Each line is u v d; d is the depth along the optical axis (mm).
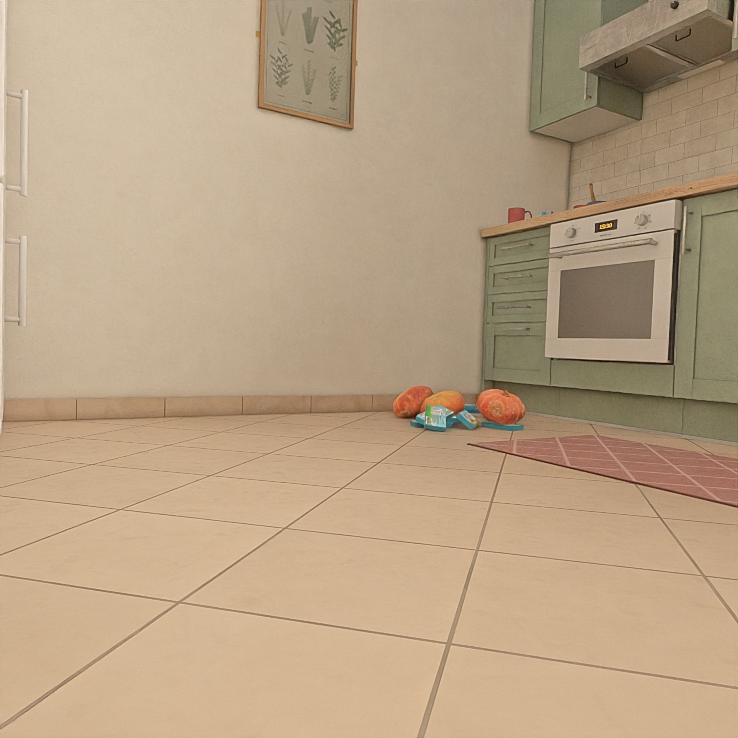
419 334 2992
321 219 2701
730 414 2148
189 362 2446
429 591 763
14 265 2130
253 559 855
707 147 2761
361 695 530
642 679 572
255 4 2506
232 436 1963
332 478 1392
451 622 678
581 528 1060
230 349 2527
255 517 1061
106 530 961
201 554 868
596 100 2894
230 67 2468
